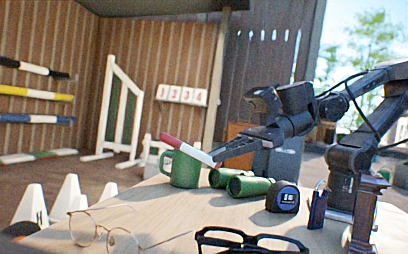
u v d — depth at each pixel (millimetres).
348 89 566
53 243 321
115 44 4680
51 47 3820
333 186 603
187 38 4373
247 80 4495
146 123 4553
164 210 479
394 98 634
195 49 4343
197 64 4337
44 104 3852
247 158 3829
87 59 4593
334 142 11872
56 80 3966
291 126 522
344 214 575
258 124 4456
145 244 350
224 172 675
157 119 4506
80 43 4378
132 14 4636
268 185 663
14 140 3469
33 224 1255
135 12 4544
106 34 4720
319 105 553
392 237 509
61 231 353
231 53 4554
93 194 2535
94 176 3145
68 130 4412
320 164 7670
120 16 4749
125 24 4633
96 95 4768
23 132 3582
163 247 349
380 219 617
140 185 612
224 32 4110
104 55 4733
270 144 464
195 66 4345
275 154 3732
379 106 648
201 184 700
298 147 3654
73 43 4217
